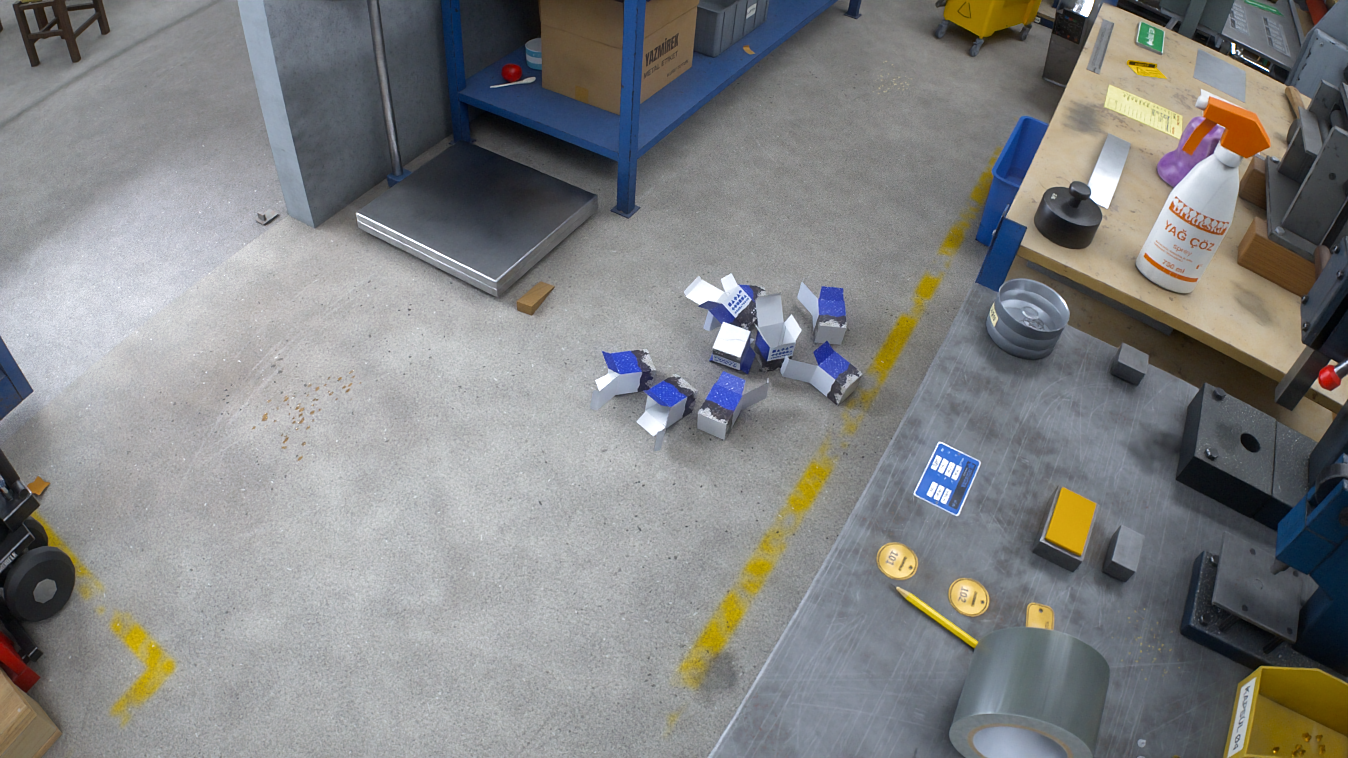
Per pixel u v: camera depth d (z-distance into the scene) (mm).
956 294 2337
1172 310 981
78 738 1315
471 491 1794
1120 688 694
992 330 984
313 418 1889
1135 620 743
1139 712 678
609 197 2515
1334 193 943
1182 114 1363
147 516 1667
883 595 753
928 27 3560
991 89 3211
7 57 3121
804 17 3040
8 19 3426
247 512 1705
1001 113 3082
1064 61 3150
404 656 1530
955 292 2343
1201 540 809
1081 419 913
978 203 2651
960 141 2904
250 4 1846
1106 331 1137
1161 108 1364
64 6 2861
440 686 1498
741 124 2847
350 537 1692
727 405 1907
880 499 824
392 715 1449
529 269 2277
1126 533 780
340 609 1581
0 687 1218
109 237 2279
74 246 2245
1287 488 805
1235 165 866
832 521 1808
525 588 1651
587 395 1997
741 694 1534
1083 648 599
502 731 1451
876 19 3557
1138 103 1362
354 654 1521
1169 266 982
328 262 2247
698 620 1633
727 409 1901
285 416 1886
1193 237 939
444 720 1454
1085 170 1181
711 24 2669
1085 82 1391
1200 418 867
